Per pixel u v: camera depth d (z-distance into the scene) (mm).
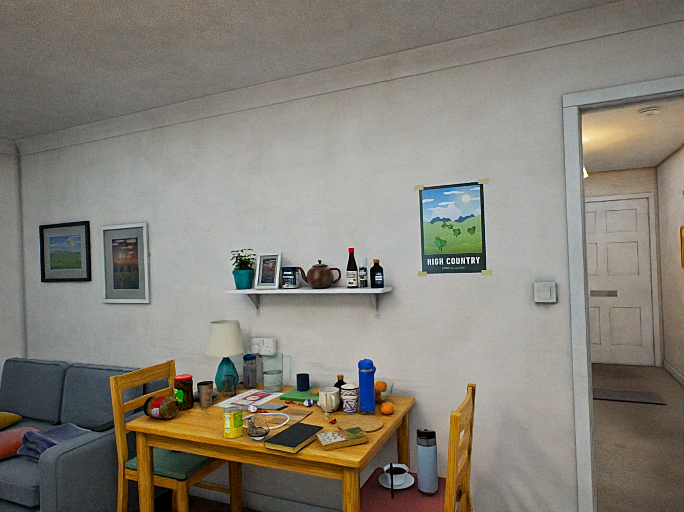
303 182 2487
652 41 1826
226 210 2703
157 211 2928
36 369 2999
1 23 1793
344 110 2382
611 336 5667
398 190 2267
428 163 2204
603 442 3379
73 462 2126
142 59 2149
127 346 3052
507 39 2022
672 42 1799
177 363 2873
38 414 2923
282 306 2551
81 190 3221
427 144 2204
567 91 1953
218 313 2736
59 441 2348
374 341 2328
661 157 4934
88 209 3193
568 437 1967
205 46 2044
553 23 1926
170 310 2892
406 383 2262
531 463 2029
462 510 1811
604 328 5690
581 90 1932
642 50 1840
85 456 2180
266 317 2596
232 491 2445
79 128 3134
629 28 1854
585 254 1971
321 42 2047
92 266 3183
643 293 5516
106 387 2703
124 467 2261
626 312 5593
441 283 2184
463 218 2138
